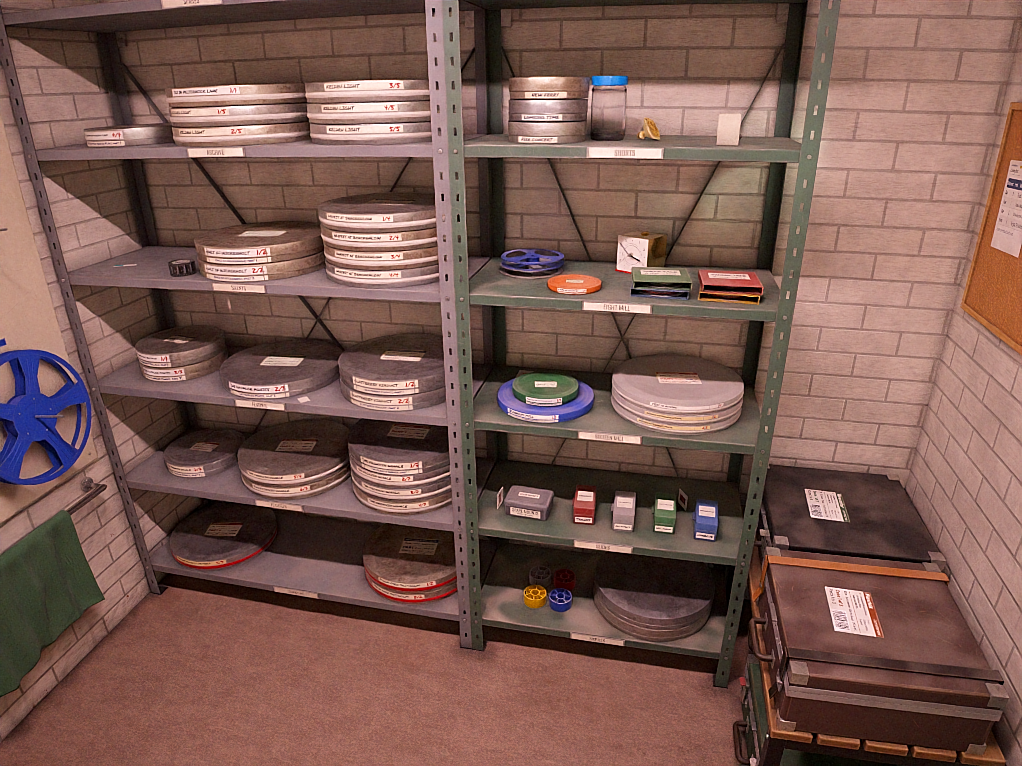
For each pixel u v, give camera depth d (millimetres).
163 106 2092
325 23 1885
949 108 1641
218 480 2230
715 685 2035
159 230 2282
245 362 2116
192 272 1910
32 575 1831
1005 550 1464
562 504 2086
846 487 1981
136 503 2348
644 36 1729
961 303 1749
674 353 2067
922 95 1643
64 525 1944
